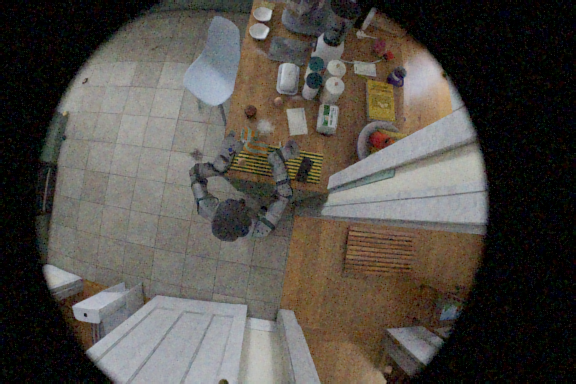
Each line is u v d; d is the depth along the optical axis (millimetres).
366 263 1922
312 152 1071
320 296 1951
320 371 1928
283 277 1955
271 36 1091
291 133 1073
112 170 1981
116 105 2000
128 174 1980
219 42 1408
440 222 338
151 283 1950
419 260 1962
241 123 1075
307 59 1087
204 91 1555
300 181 1063
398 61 1090
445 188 329
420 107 2008
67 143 1989
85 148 1987
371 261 1941
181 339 1309
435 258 1962
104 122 1995
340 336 1936
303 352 1301
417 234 1931
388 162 535
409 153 448
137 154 1985
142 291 1940
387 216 510
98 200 1971
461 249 1965
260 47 1088
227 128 1074
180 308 1730
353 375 1926
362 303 1949
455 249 1965
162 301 1816
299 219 1968
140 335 1273
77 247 1957
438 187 348
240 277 1954
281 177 822
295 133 1073
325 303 1949
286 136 1074
